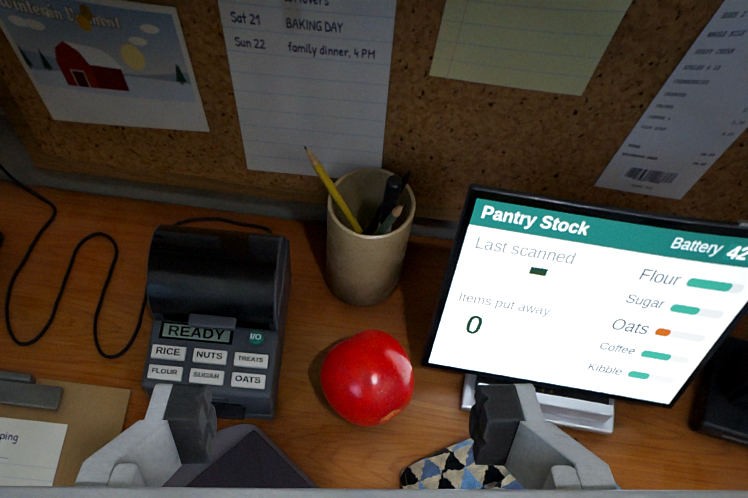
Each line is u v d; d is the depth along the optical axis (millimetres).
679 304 493
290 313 627
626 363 544
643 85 460
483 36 438
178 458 167
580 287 496
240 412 558
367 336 526
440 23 435
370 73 474
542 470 152
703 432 584
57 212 660
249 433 576
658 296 491
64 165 617
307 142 544
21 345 611
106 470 143
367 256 552
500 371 575
